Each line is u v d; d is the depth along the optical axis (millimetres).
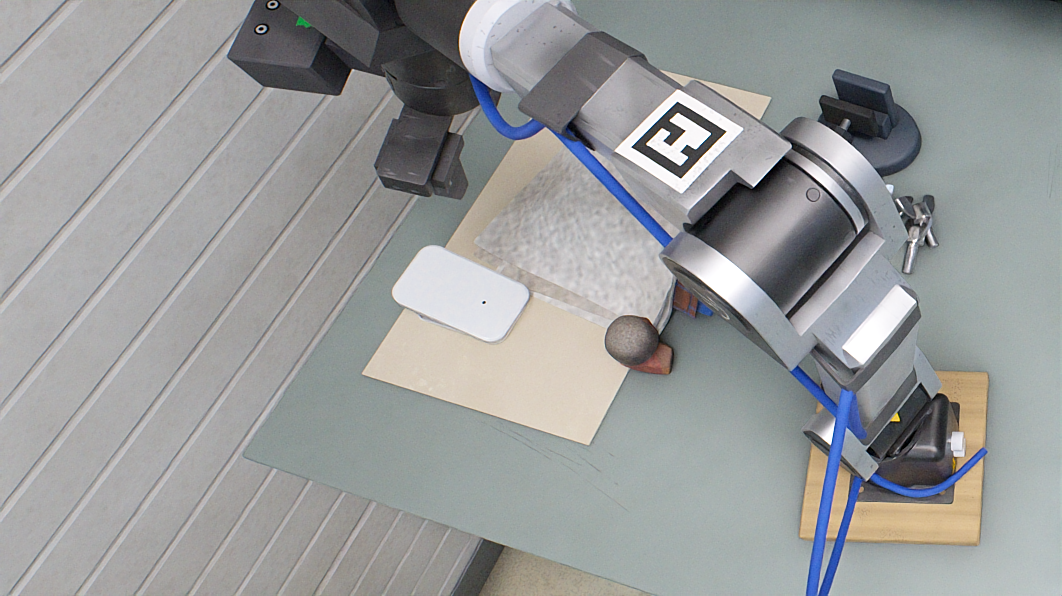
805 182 415
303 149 1067
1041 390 845
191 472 1037
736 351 865
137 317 940
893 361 506
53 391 884
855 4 1053
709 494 806
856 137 940
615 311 870
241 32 526
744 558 782
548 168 947
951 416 758
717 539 789
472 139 976
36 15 797
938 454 717
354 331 879
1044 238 915
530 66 425
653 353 822
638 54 435
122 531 983
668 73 1009
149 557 1015
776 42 1030
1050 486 806
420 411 843
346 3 454
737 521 795
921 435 719
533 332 874
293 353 1122
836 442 469
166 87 911
